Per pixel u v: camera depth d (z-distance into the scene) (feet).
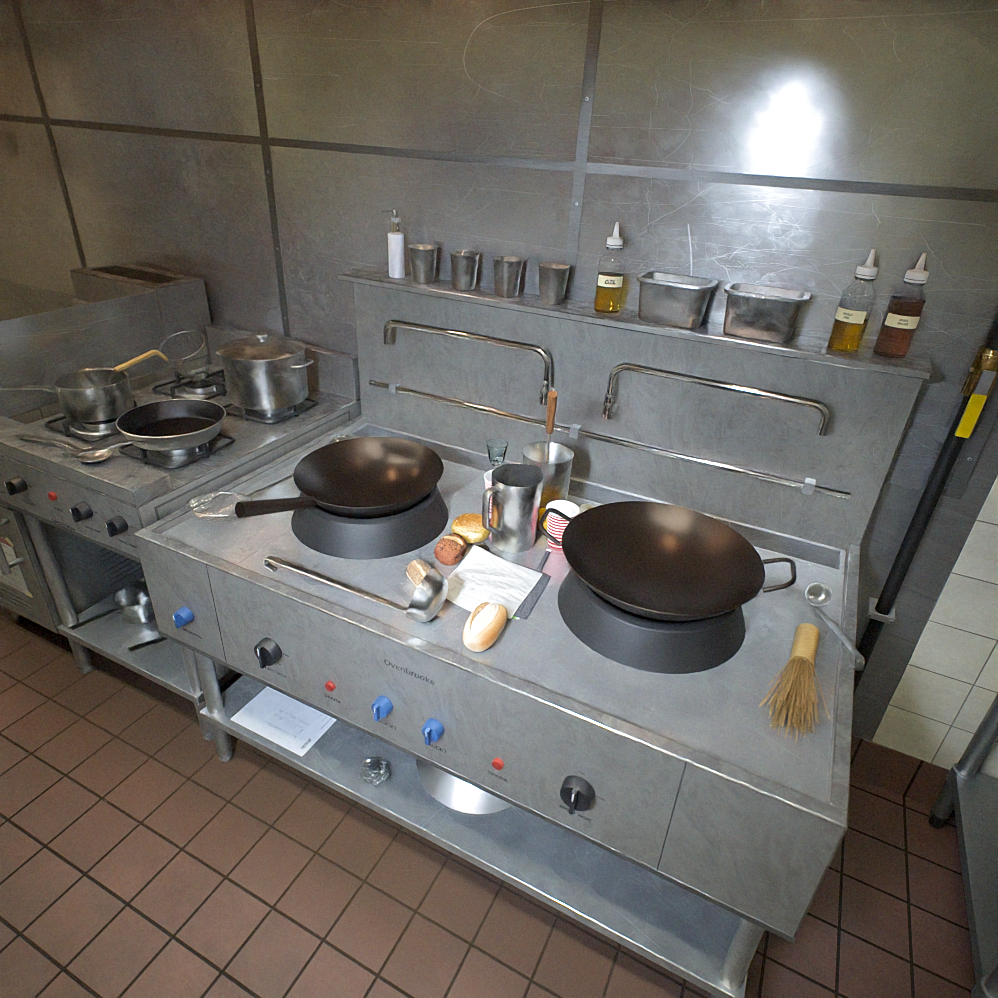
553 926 5.168
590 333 5.554
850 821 6.094
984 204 4.231
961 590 5.339
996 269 4.339
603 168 5.152
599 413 5.828
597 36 4.799
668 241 5.164
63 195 8.071
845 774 3.377
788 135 4.536
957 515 5.119
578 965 4.941
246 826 5.765
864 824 6.076
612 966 4.947
